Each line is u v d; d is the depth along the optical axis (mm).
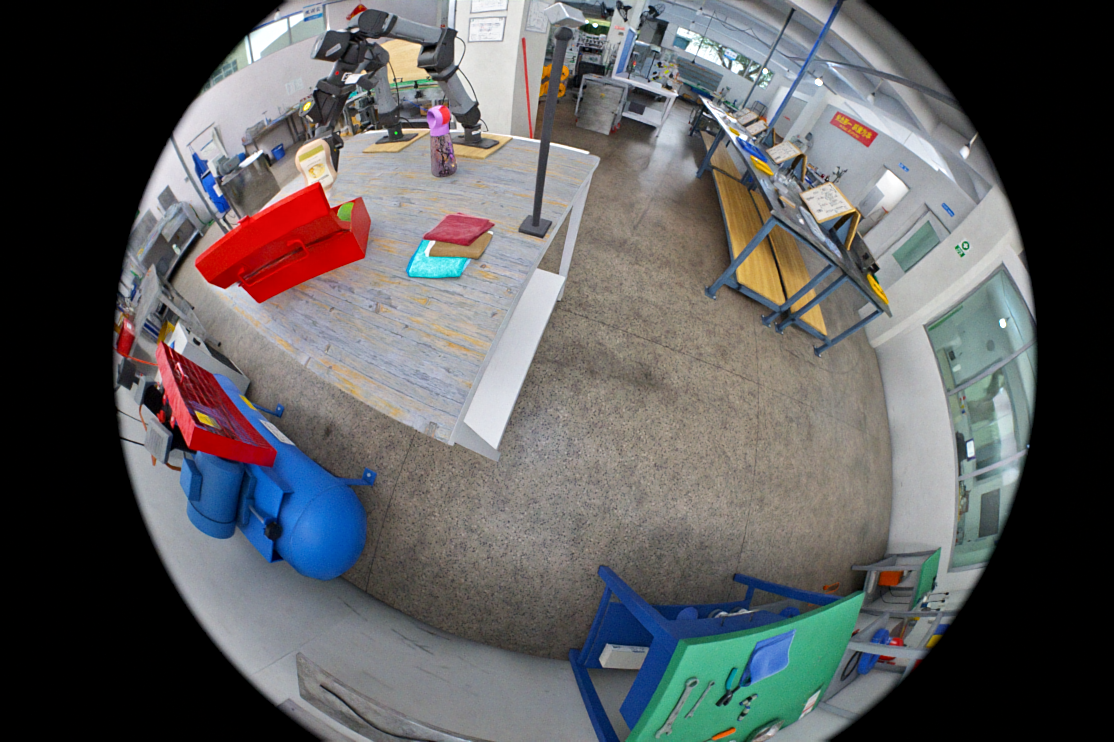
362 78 240
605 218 2008
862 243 1263
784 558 1106
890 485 1481
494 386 1066
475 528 1005
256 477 392
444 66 372
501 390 1065
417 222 530
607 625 756
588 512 1126
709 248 2131
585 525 1097
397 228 514
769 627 343
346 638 366
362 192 559
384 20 152
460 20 826
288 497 439
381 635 496
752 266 1812
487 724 258
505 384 1078
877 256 2395
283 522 383
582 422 1304
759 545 1138
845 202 1076
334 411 1059
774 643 301
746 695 221
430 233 484
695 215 2346
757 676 237
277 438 588
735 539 1146
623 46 2116
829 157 3222
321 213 279
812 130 3620
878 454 1610
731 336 1730
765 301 1700
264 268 306
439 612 778
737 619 487
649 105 4763
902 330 1849
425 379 392
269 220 219
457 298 463
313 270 404
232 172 576
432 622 742
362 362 379
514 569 954
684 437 1360
